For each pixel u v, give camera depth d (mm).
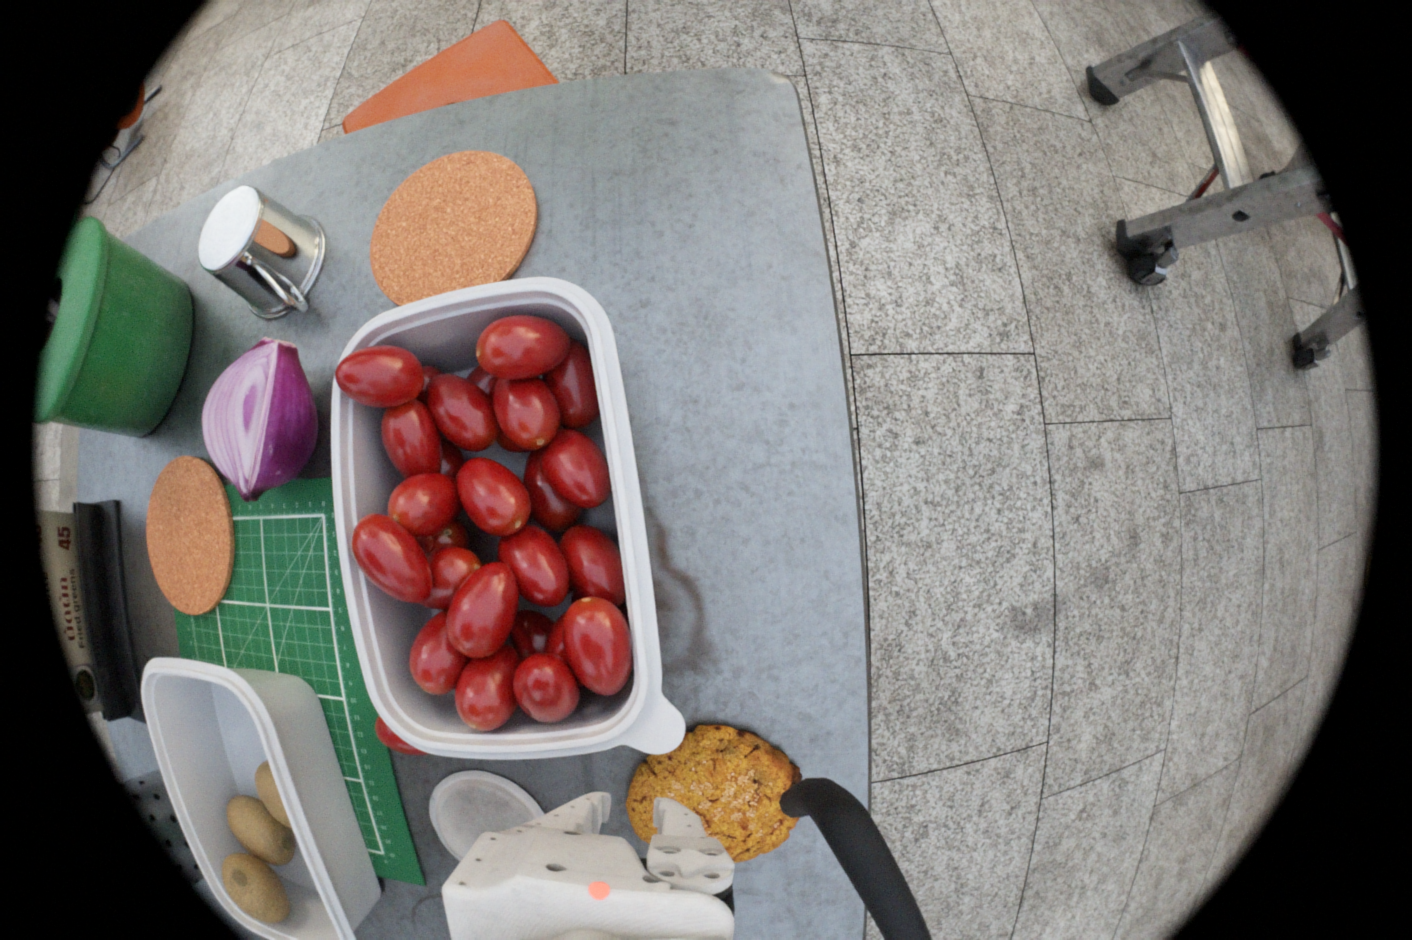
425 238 298
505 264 296
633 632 223
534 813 267
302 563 279
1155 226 740
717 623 283
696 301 301
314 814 222
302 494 284
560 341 242
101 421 231
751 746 265
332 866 217
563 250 304
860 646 283
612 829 269
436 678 217
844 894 265
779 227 306
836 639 283
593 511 288
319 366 295
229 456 242
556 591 233
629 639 220
